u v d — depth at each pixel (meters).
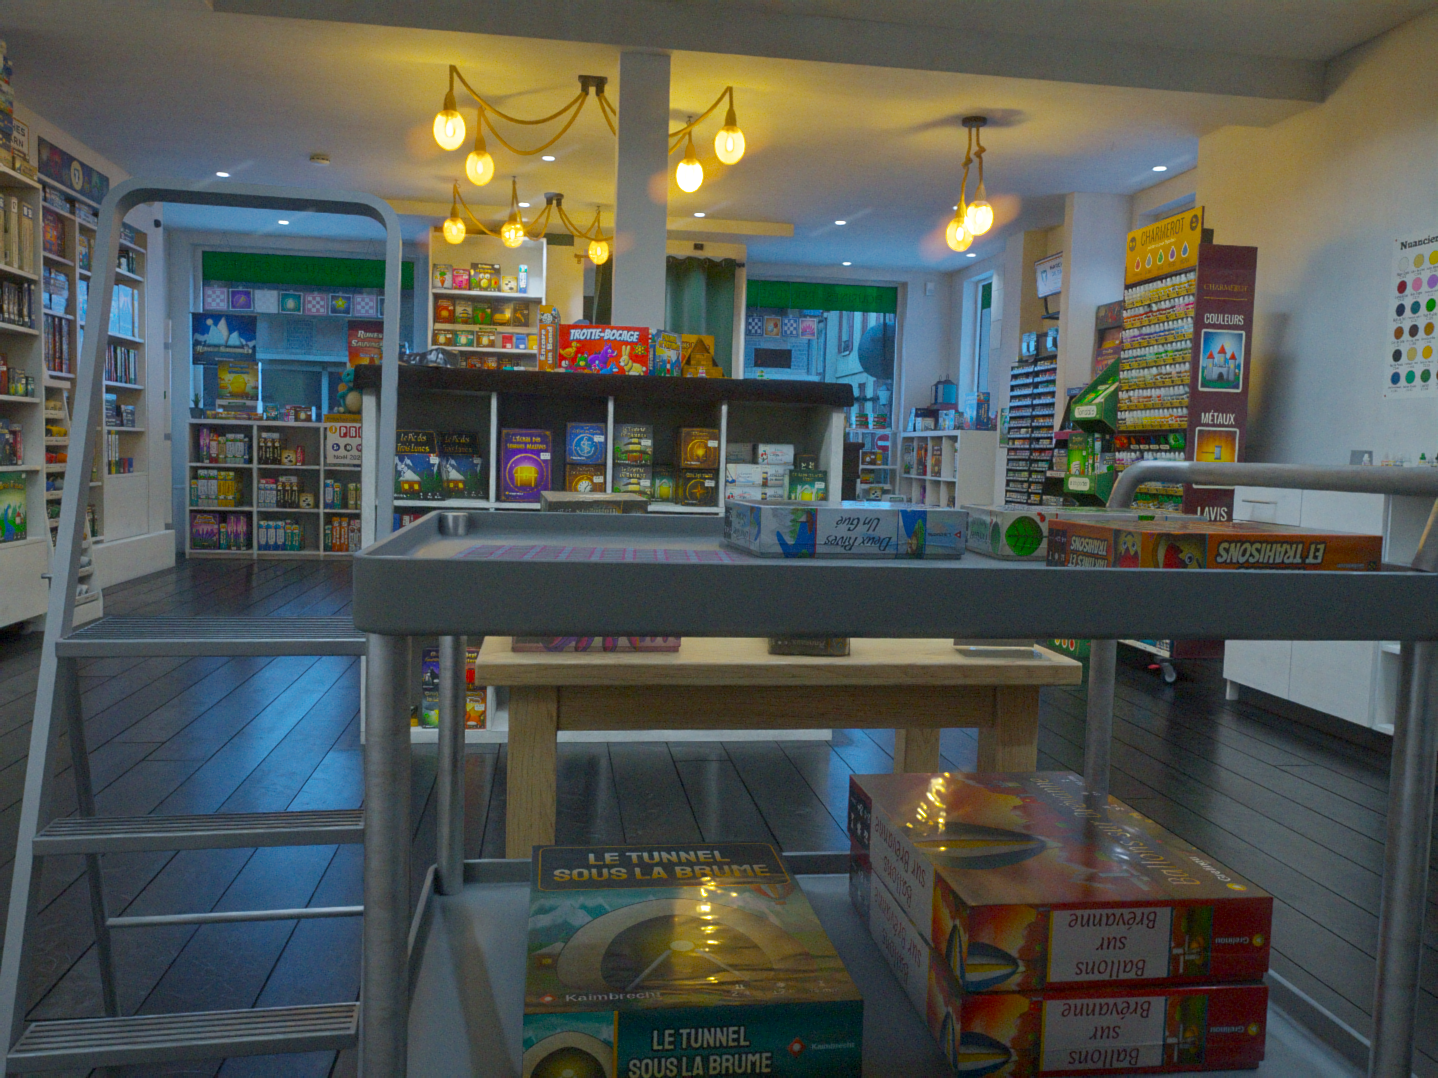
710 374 4.837
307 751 3.300
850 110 5.343
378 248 9.249
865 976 0.918
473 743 3.444
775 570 0.642
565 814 2.806
